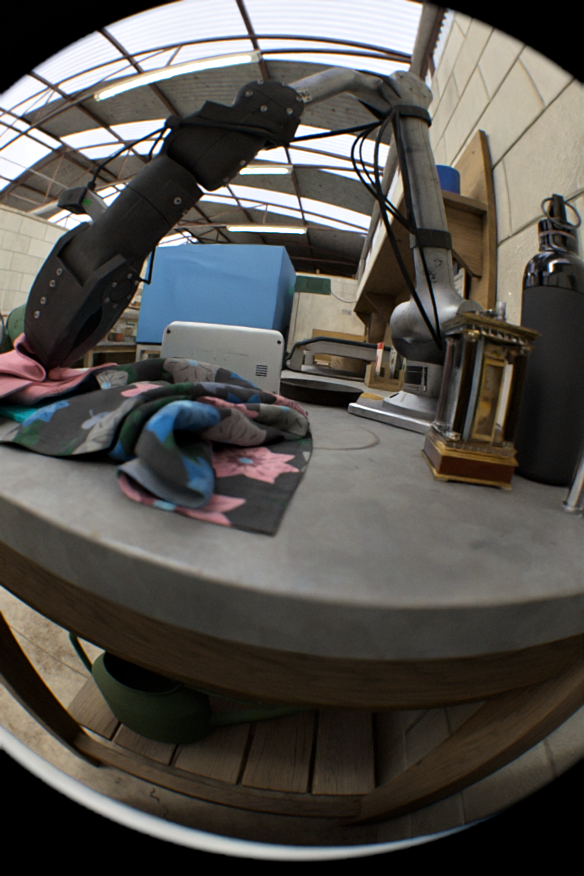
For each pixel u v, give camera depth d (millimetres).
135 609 89
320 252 6740
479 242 510
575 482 138
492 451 174
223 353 352
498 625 78
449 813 135
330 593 81
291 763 360
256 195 4391
